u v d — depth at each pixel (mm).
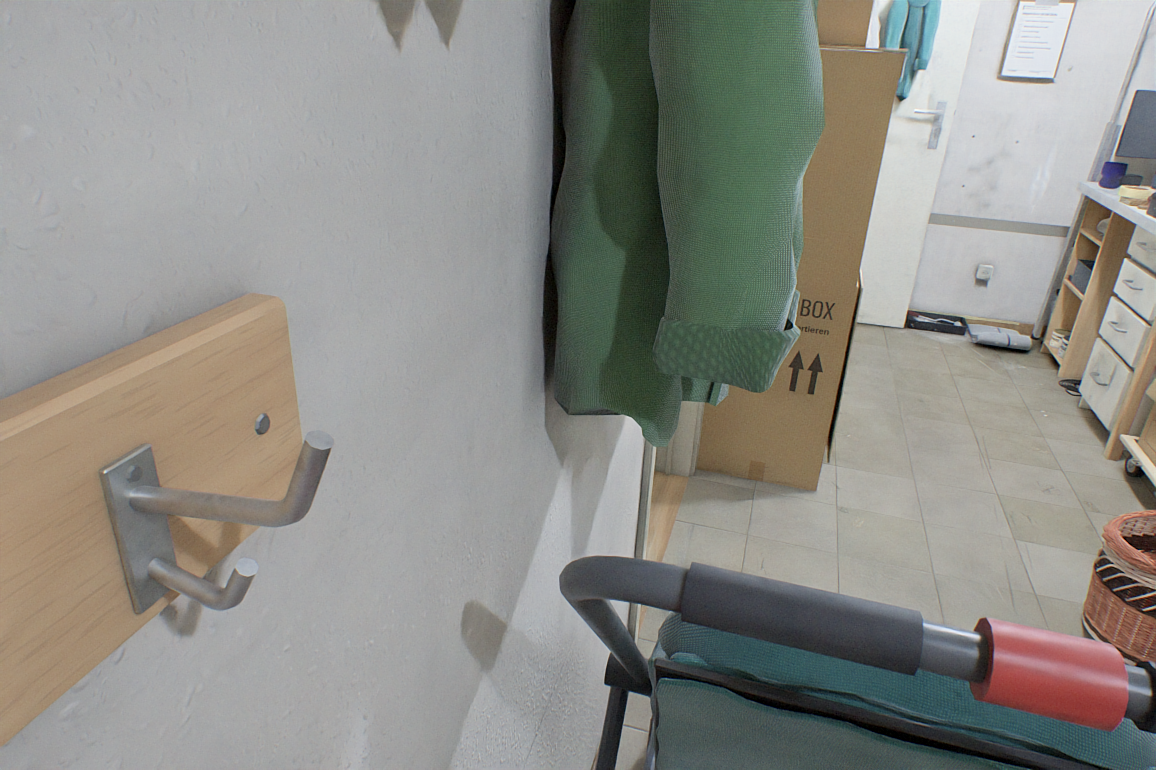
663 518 2217
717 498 2327
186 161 260
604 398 651
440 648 563
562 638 970
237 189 286
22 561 205
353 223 364
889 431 2786
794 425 2322
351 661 432
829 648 372
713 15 460
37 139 209
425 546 507
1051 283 3522
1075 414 2991
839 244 2078
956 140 3578
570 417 830
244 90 281
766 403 2320
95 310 235
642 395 647
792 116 483
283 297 322
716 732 654
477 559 611
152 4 237
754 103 476
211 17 261
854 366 3338
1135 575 1698
